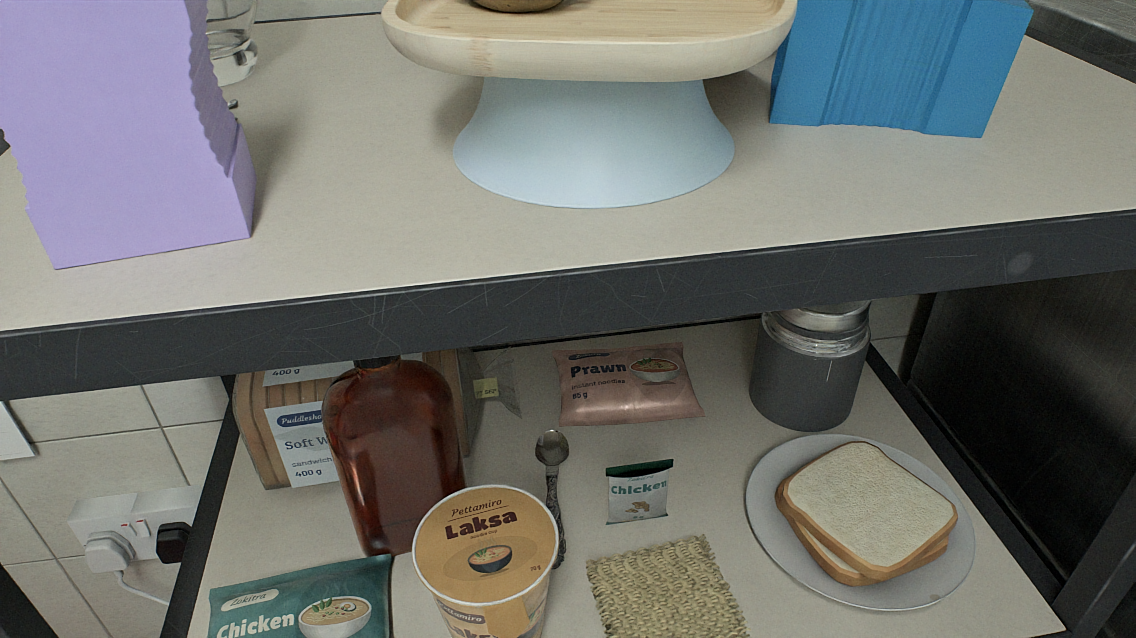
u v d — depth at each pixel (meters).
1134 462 0.589
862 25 0.360
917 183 0.335
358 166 0.366
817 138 0.378
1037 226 0.305
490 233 0.309
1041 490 0.697
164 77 0.267
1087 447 0.636
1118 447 0.603
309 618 0.531
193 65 0.280
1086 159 0.351
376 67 0.492
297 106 0.437
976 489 0.649
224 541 0.626
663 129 0.327
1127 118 0.391
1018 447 0.723
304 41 0.548
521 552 0.483
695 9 0.350
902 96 0.375
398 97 0.444
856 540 0.567
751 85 0.443
